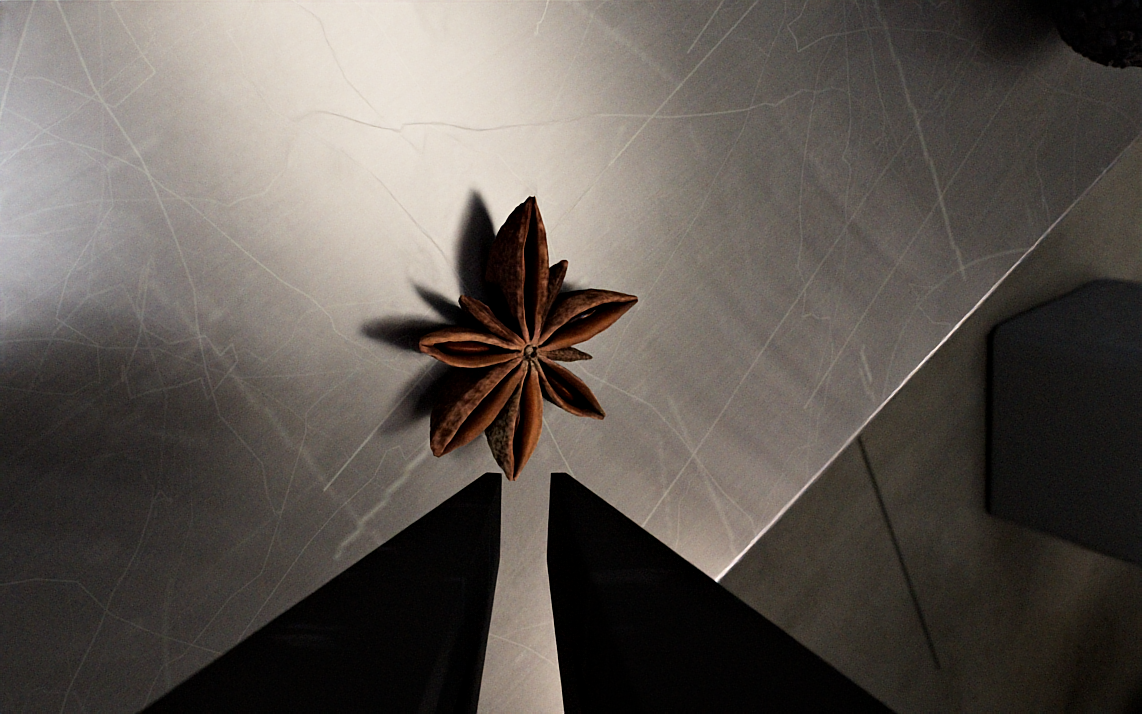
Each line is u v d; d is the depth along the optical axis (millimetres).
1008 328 1819
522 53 143
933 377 1776
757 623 81
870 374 200
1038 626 2145
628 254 160
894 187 194
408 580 86
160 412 123
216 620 132
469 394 139
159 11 115
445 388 142
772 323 182
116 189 116
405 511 145
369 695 70
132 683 127
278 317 130
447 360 136
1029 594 2100
